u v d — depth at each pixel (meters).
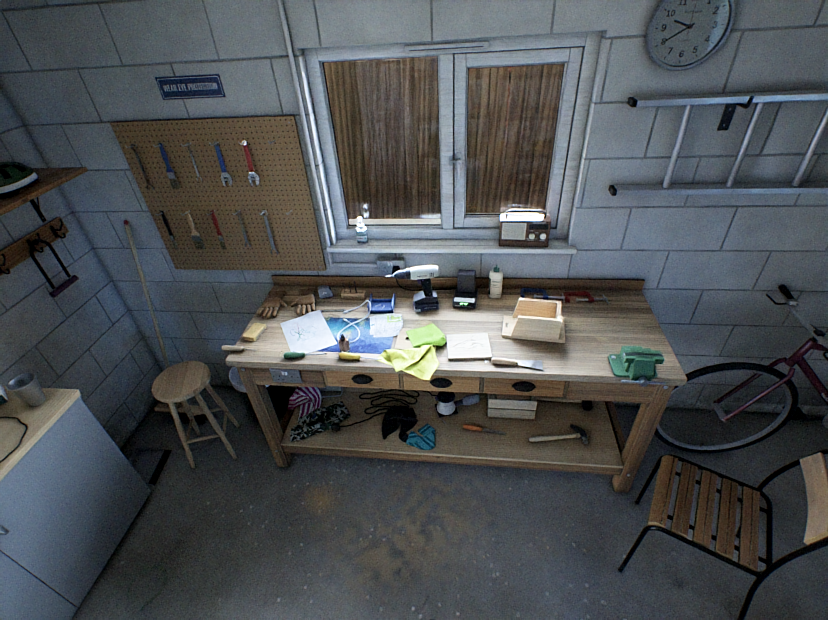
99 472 2.103
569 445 2.349
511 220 2.136
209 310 2.750
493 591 2.026
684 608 1.926
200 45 1.835
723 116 1.760
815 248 2.046
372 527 2.298
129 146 2.070
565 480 2.438
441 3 1.648
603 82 1.741
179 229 2.382
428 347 1.973
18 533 1.727
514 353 1.963
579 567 2.083
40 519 1.816
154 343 2.999
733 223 2.021
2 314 2.070
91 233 2.496
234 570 2.172
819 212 1.945
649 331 2.022
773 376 2.135
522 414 2.483
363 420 2.549
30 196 1.885
